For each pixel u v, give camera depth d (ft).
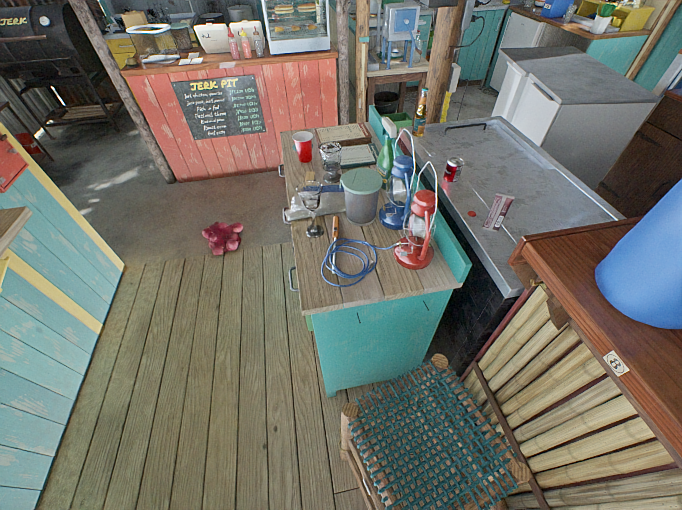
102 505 4.339
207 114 8.201
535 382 3.127
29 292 4.705
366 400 2.738
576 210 3.953
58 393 4.932
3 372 4.139
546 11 10.317
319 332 3.478
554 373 2.827
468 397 2.731
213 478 4.512
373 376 4.882
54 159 10.658
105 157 10.667
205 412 5.116
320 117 8.867
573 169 7.063
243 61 7.492
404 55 8.987
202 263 7.310
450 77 5.253
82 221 6.070
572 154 6.779
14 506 4.011
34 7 9.504
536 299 2.919
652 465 2.101
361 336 3.756
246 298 6.613
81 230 6.008
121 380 5.504
